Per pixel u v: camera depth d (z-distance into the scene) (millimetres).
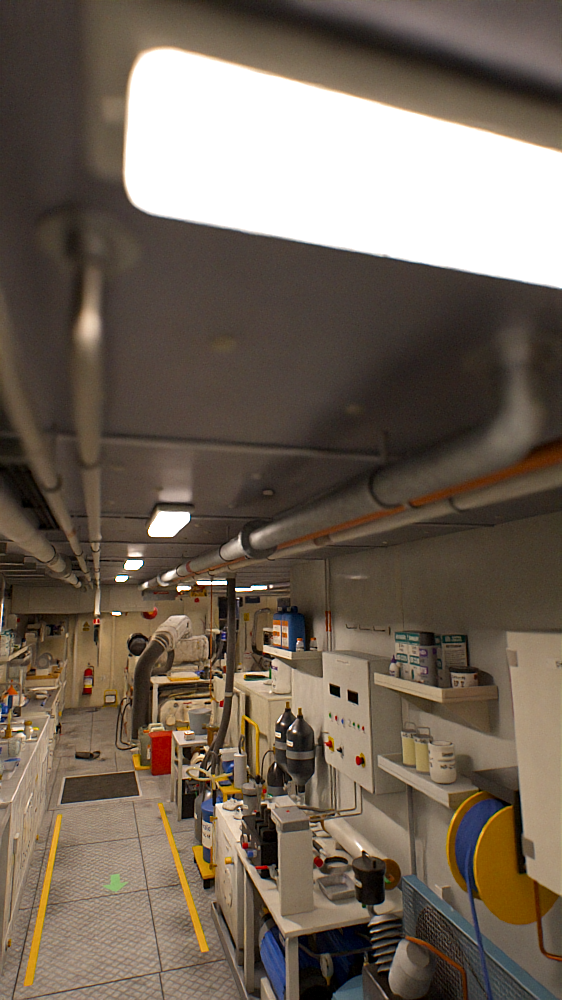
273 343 582
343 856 2792
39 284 469
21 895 3669
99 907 3548
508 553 1947
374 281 472
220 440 927
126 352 598
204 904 3566
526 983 1488
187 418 815
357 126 275
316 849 2852
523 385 577
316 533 1391
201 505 1542
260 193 306
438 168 292
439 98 281
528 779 1439
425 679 2060
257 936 2934
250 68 260
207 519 1801
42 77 285
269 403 758
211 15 246
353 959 2404
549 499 1524
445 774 2022
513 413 581
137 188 307
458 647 2118
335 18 259
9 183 357
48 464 675
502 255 364
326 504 1031
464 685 1973
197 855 4052
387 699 2560
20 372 417
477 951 1728
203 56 254
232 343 571
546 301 508
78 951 3101
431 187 303
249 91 260
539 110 296
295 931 2168
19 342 572
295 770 3336
